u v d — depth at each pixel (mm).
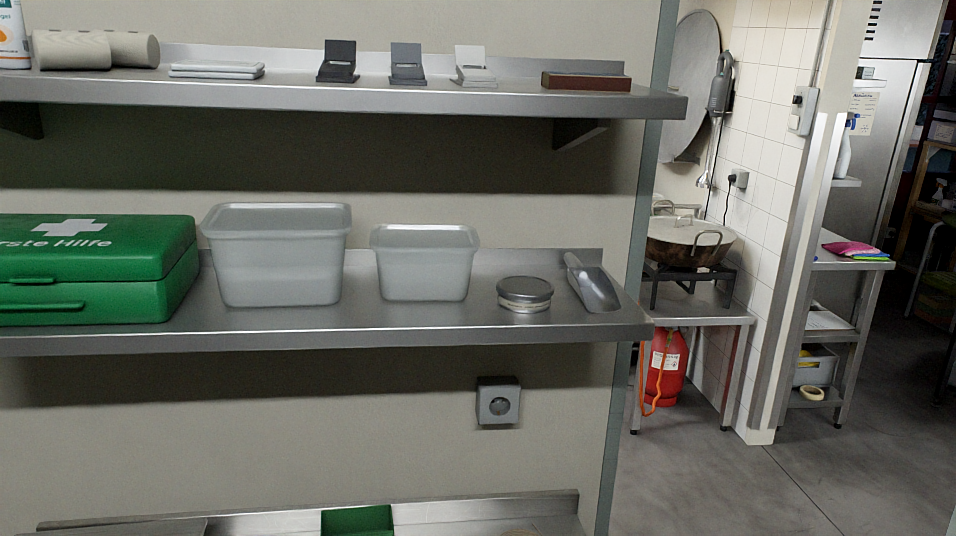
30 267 876
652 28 1113
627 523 2639
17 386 1171
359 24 1049
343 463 1312
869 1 2542
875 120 3458
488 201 1174
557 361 1301
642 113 891
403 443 1316
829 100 2652
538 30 1089
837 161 2882
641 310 1043
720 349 3410
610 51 1116
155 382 1203
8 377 1163
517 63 1096
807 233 2838
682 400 3529
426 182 1147
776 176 2931
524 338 981
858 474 3007
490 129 1132
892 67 3375
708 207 3518
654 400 3297
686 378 3753
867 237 3683
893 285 5314
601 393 1340
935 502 2855
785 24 2867
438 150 1132
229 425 1251
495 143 1141
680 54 3687
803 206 2790
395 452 1320
